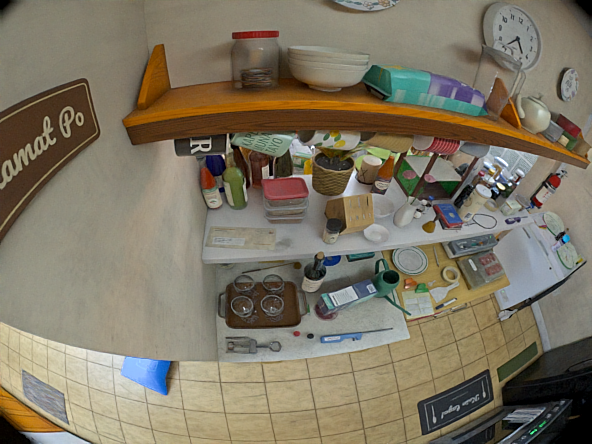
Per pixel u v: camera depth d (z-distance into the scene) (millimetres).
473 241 1051
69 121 163
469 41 333
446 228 901
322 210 961
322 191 1008
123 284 299
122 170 330
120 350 228
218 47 364
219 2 267
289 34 358
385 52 398
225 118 346
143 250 389
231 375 1283
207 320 708
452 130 396
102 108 245
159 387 1070
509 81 415
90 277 223
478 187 814
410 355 1389
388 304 873
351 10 306
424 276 998
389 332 784
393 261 1044
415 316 856
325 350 739
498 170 1041
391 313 844
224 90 379
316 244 845
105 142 271
